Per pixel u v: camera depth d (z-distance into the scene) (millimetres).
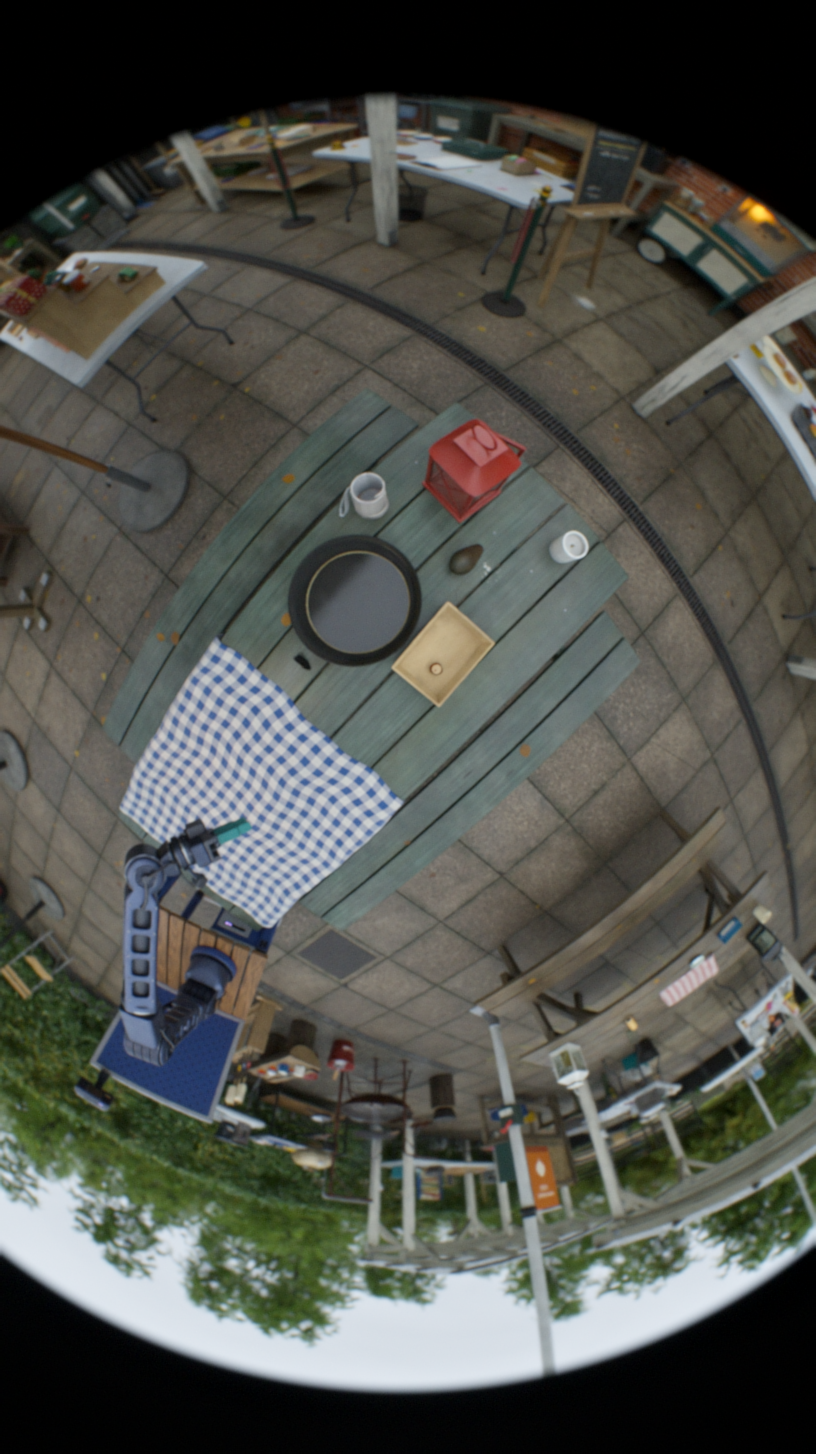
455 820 1465
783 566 1452
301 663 978
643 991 1490
